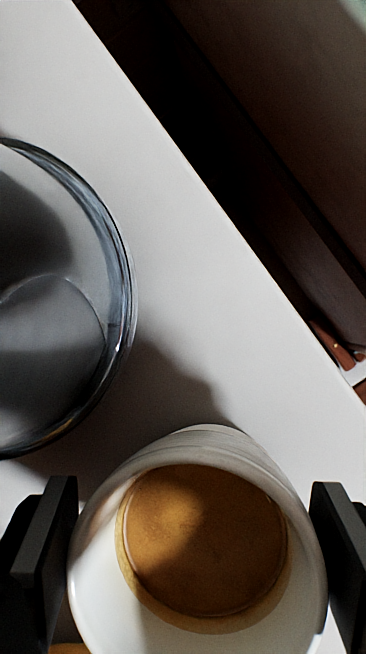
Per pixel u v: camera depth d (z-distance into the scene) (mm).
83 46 179
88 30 179
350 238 347
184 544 144
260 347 172
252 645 127
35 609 101
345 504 122
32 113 183
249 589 142
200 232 174
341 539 111
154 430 179
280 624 125
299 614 119
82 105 180
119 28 471
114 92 178
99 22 447
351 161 257
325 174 307
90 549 127
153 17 488
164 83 610
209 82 412
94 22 443
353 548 107
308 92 250
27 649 82
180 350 176
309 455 170
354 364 704
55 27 181
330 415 168
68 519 125
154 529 146
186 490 144
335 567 115
